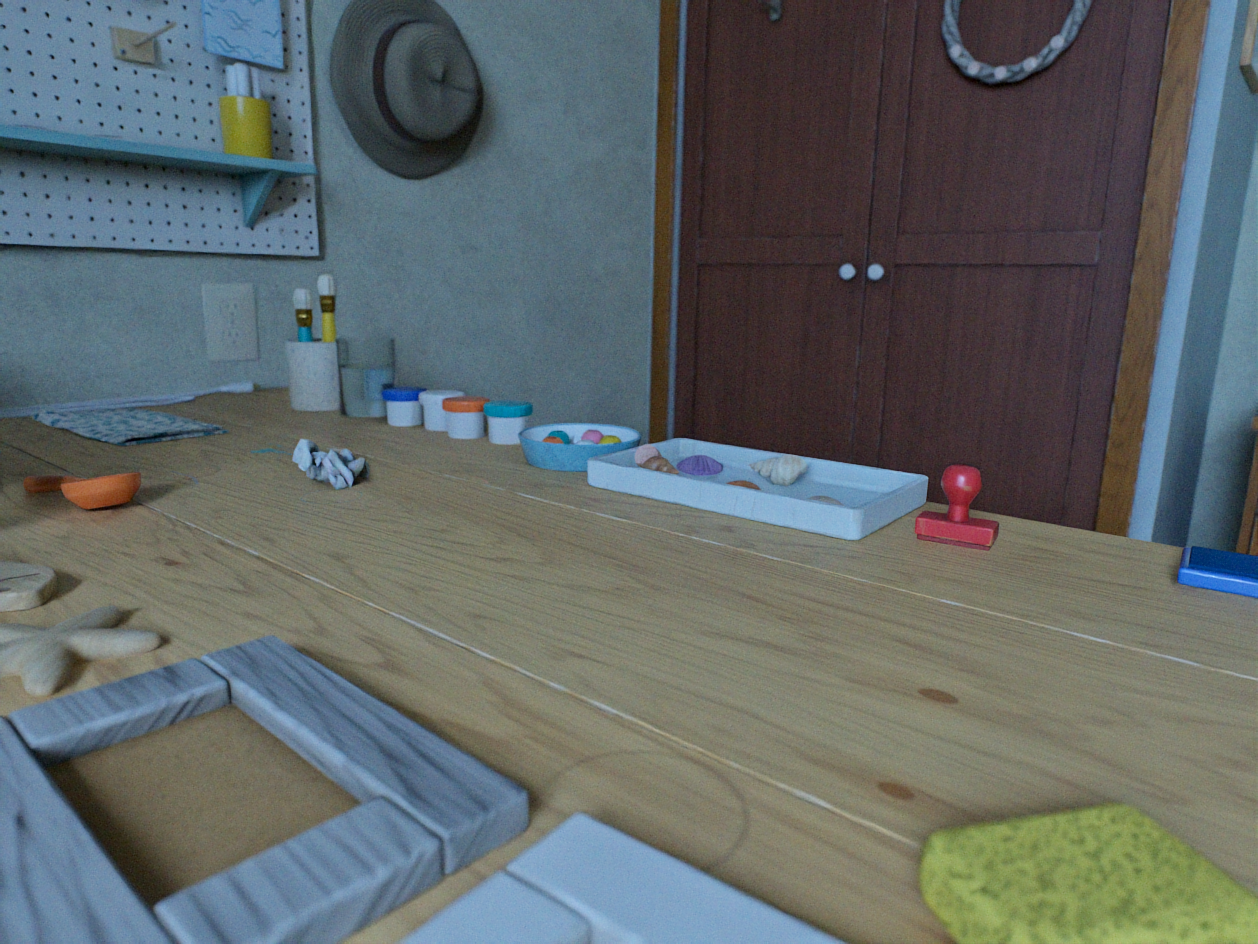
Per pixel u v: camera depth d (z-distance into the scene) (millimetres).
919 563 588
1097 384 1567
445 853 267
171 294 1297
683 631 464
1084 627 482
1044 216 1587
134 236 1226
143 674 367
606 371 2097
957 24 1633
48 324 1180
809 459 808
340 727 327
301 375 1184
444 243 1668
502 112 1727
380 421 1121
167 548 585
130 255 1245
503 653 432
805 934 228
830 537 645
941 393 1762
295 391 1194
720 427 2133
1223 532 1984
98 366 1236
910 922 255
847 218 1827
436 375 1702
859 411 1878
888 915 257
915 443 1814
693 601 509
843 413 1903
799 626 475
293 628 457
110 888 239
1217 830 302
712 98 2003
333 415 1161
